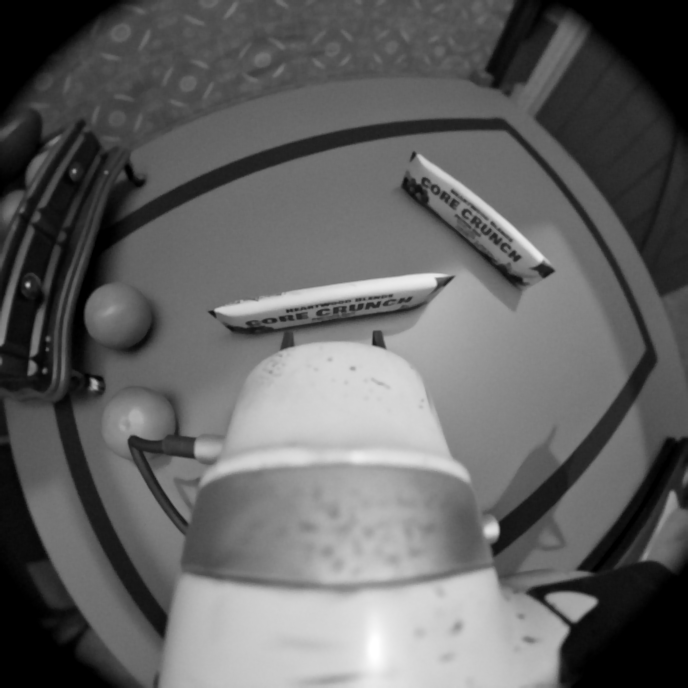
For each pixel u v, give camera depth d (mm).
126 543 137
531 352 189
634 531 124
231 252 193
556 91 472
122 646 101
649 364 198
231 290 186
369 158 224
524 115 289
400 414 68
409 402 74
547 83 486
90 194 144
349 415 65
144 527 143
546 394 182
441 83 286
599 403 183
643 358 199
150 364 171
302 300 143
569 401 182
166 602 127
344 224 203
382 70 264
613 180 527
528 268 173
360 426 62
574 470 168
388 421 65
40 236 102
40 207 97
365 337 184
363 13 165
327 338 182
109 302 129
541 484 165
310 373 78
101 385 158
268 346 179
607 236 236
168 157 218
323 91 255
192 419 165
